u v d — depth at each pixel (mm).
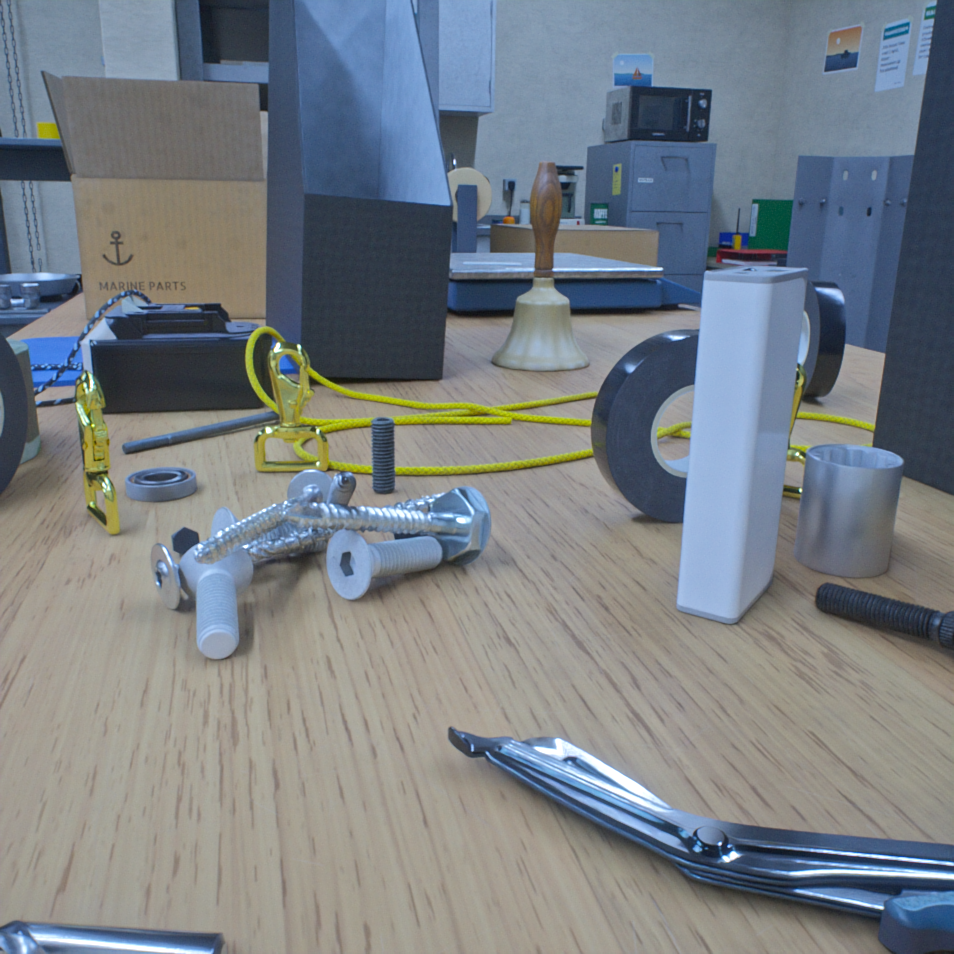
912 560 348
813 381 601
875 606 286
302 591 311
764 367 269
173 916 170
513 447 498
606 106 4768
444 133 4816
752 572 298
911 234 440
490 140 4886
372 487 417
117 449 480
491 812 201
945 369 426
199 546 263
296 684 252
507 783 211
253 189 957
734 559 285
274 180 785
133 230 946
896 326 454
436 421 544
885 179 2177
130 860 184
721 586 290
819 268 2298
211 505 396
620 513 395
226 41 3336
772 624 293
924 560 349
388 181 819
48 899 174
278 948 163
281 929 168
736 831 186
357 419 537
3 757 217
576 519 387
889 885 175
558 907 174
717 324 271
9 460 408
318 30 809
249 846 189
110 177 927
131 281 960
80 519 376
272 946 164
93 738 225
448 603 304
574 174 4741
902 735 233
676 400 623
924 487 439
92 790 206
